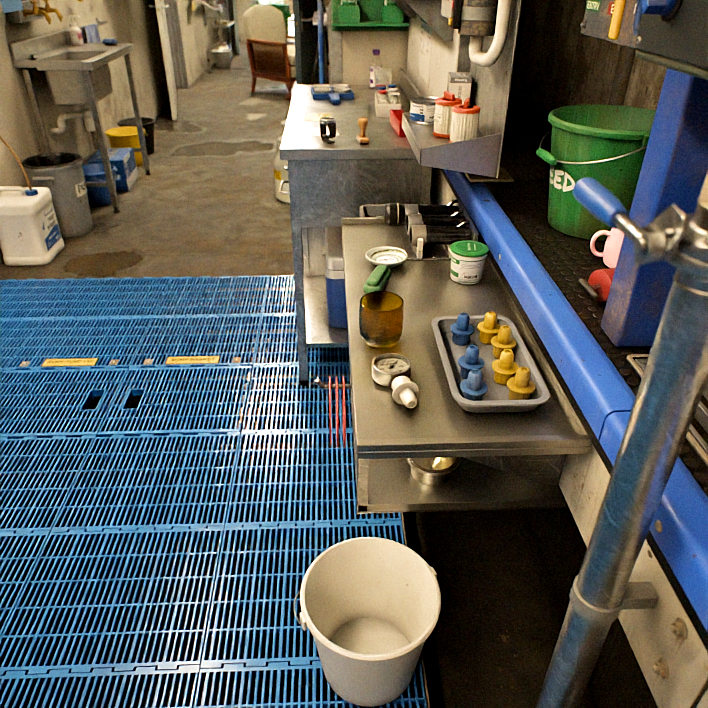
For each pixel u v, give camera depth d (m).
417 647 1.196
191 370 2.455
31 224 3.144
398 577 1.430
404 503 1.394
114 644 1.462
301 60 4.566
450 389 0.943
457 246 1.297
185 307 2.889
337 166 1.900
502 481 1.454
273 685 1.467
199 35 8.534
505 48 1.323
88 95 3.564
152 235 3.633
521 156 1.948
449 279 1.329
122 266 3.264
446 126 1.477
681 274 0.484
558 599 1.701
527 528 1.920
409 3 1.725
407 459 1.441
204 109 6.706
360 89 2.726
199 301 2.938
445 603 1.695
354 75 2.845
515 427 0.908
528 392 0.930
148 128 5.009
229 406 2.247
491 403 0.908
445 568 1.793
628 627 0.775
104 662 1.437
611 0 0.949
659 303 0.938
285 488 1.898
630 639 0.770
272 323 2.758
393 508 1.399
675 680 0.669
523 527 1.924
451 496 1.412
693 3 0.581
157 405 2.257
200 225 3.772
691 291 0.477
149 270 3.223
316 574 1.360
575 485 0.939
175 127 5.979
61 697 1.356
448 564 1.804
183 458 2.040
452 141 1.426
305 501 1.853
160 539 1.752
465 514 1.968
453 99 1.450
